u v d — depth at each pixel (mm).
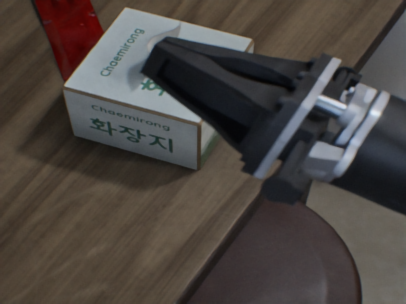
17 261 700
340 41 852
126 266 699
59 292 684
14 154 763
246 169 376
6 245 708
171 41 406
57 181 747
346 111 371
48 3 869
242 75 417
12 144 770
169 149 737
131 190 743
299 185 327
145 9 873
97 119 732
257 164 374
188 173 754
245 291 973
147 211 730
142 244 711
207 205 735
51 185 744
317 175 386
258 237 1015
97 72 714
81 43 837
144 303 680
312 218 1042
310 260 999
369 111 384
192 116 688
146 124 711
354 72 476
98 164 758
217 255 716
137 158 763
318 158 358
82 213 728
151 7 875
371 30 861
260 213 1036
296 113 358
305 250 1007
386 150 374
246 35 854
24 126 782
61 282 689
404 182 377
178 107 693
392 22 882
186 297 694
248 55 419
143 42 735
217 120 385
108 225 721
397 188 380
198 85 394
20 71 821
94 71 714
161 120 697
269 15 871
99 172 753
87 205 733
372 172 379
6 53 834
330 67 413
